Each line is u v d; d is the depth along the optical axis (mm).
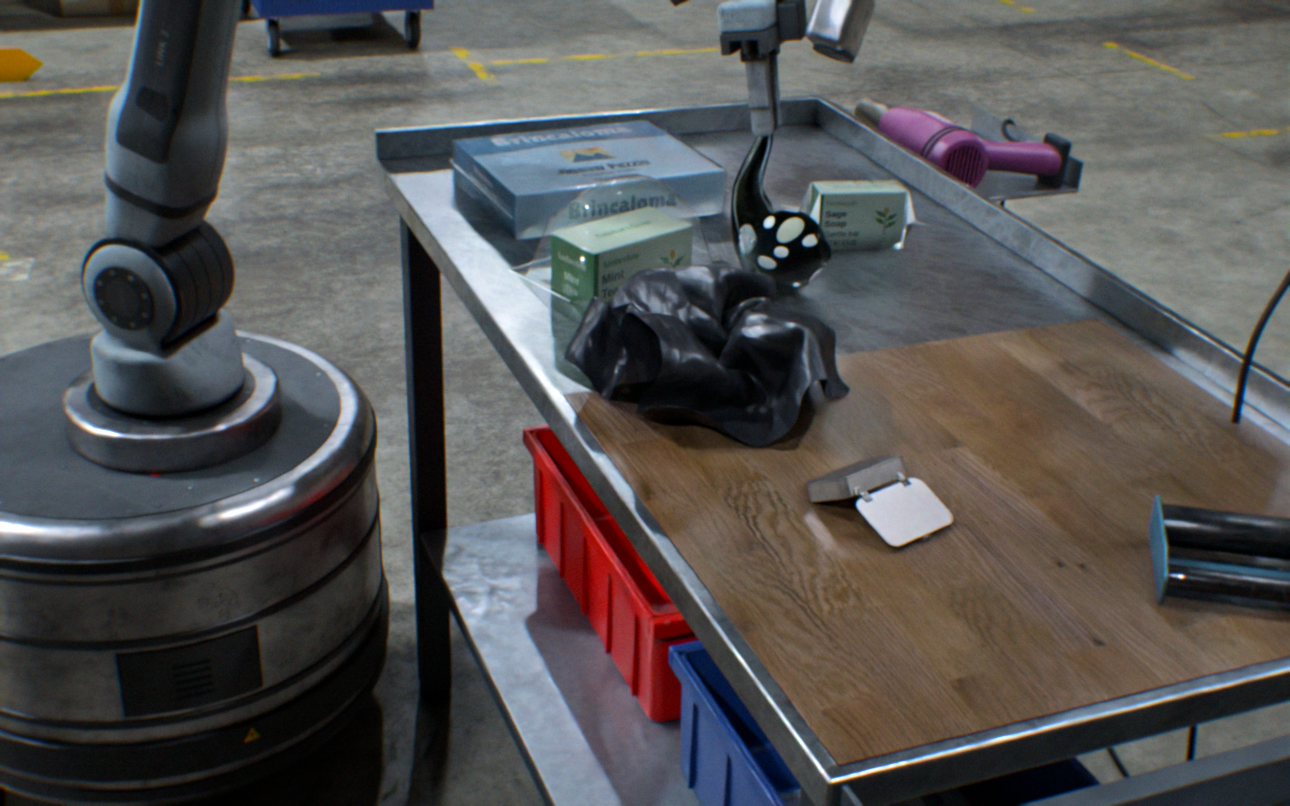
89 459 1905
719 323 1389
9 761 1916
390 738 2164
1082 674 1045
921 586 1130
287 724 1979
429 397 2014
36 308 3358
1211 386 1445
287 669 1958
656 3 6046
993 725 994
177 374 1884
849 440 1321
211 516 1819
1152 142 4727
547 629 1904
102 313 1869
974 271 1670
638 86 5033
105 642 1824
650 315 1305
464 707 2230
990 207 1753
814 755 964
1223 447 1337
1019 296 1615
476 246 1675
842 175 1929
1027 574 1150
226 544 1821
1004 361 1471
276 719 1964
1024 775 1570
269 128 4503
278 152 4321
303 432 1995
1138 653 1069
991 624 1092
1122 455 1317
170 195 1793
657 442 1305
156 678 1860
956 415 1370
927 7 6170
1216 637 1089
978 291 1622
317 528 1923
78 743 1892
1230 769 1007
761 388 1358
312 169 4209
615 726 1748
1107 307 1584
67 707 1868
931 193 1864
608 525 2111
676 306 1408
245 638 1892
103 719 1876
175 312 1851
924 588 1128
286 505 1870
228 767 1959
